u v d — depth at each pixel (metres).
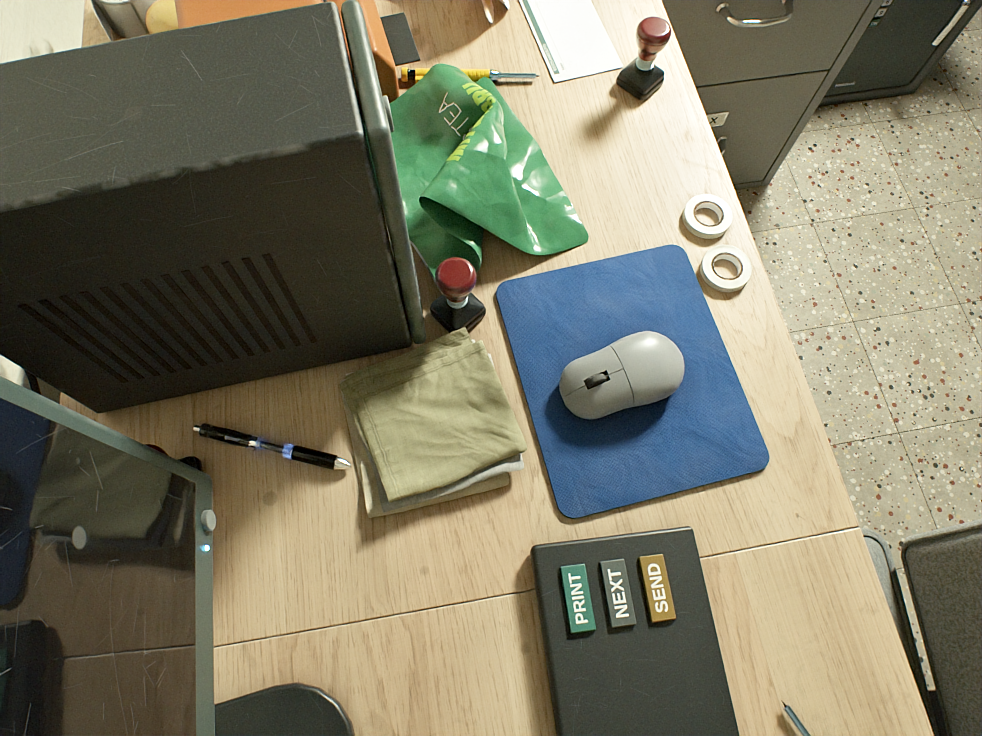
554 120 0.729
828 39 1.178
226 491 0.586
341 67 0.380
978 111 1.664
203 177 0.363
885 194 1.575
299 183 0.386
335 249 0.454
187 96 0.374
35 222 0.364
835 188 1.581
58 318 0.452
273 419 0.609
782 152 1.471
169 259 0.422
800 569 0.559
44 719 0.278
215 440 0.602
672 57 0.761
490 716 0.521
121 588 0.348
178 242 0.409
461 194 0.627
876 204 1.565
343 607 0.551
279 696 0.513
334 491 0.585
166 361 0.543
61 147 0.362
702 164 0.707
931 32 1.490
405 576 0.560
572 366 0.596
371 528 0.574
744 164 1.489
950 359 1.423
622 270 0.658
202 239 0.412
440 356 0.620
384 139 0.370
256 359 0.576
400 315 0.562
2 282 0.404
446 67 0.706
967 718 0.709
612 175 0.703
